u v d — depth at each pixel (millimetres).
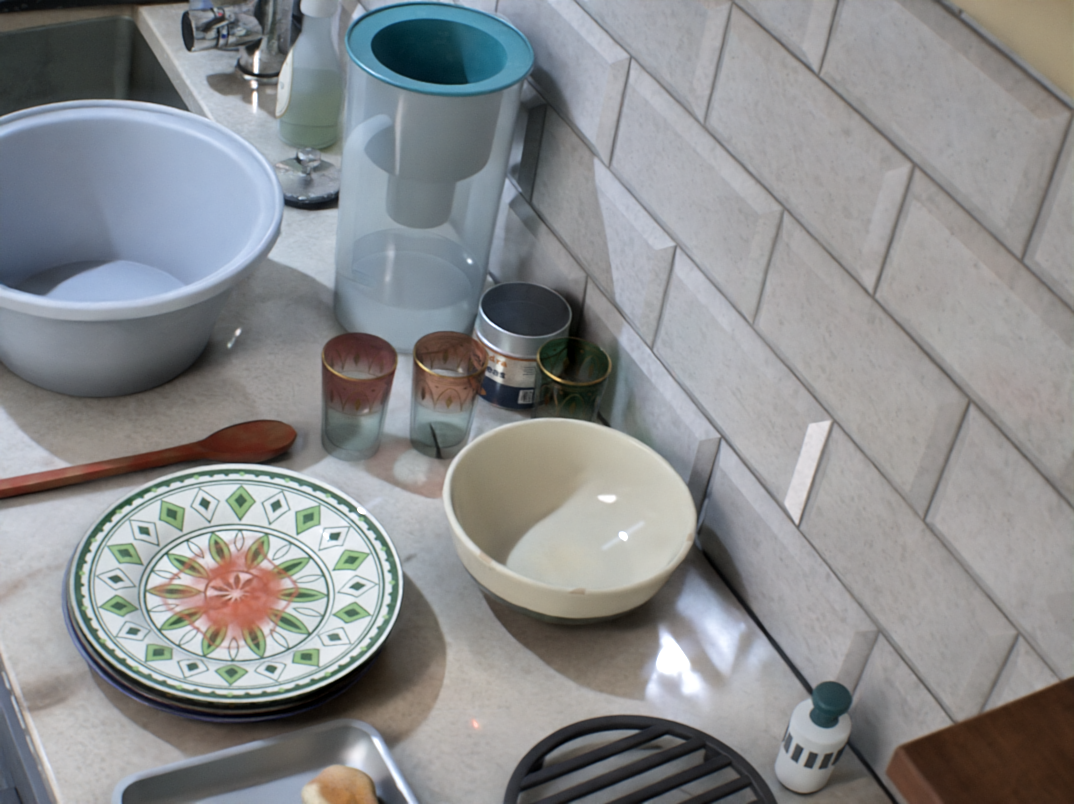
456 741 1149
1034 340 955
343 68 1765
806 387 1175
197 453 1302
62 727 1107
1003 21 786
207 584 1189
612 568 1278
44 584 1200
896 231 1054
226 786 1087
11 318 1281
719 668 1231
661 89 1259
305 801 1068
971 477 1027
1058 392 946
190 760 1077
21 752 1156
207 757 1081
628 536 1297
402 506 1313
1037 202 939
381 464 1345
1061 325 937
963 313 1006
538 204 1448
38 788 1136
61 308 1230
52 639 1163
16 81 1873
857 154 1064
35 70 1876
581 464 1314
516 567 1265
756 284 1200
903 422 1076
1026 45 777
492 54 1375
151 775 1063
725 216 1208
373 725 1149
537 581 1171
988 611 1041
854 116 1067
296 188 1590
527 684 1196
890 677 1137
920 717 1114
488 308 1426
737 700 1210
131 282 1467
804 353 1157
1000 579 1019
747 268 1198
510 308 1439
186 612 1167
